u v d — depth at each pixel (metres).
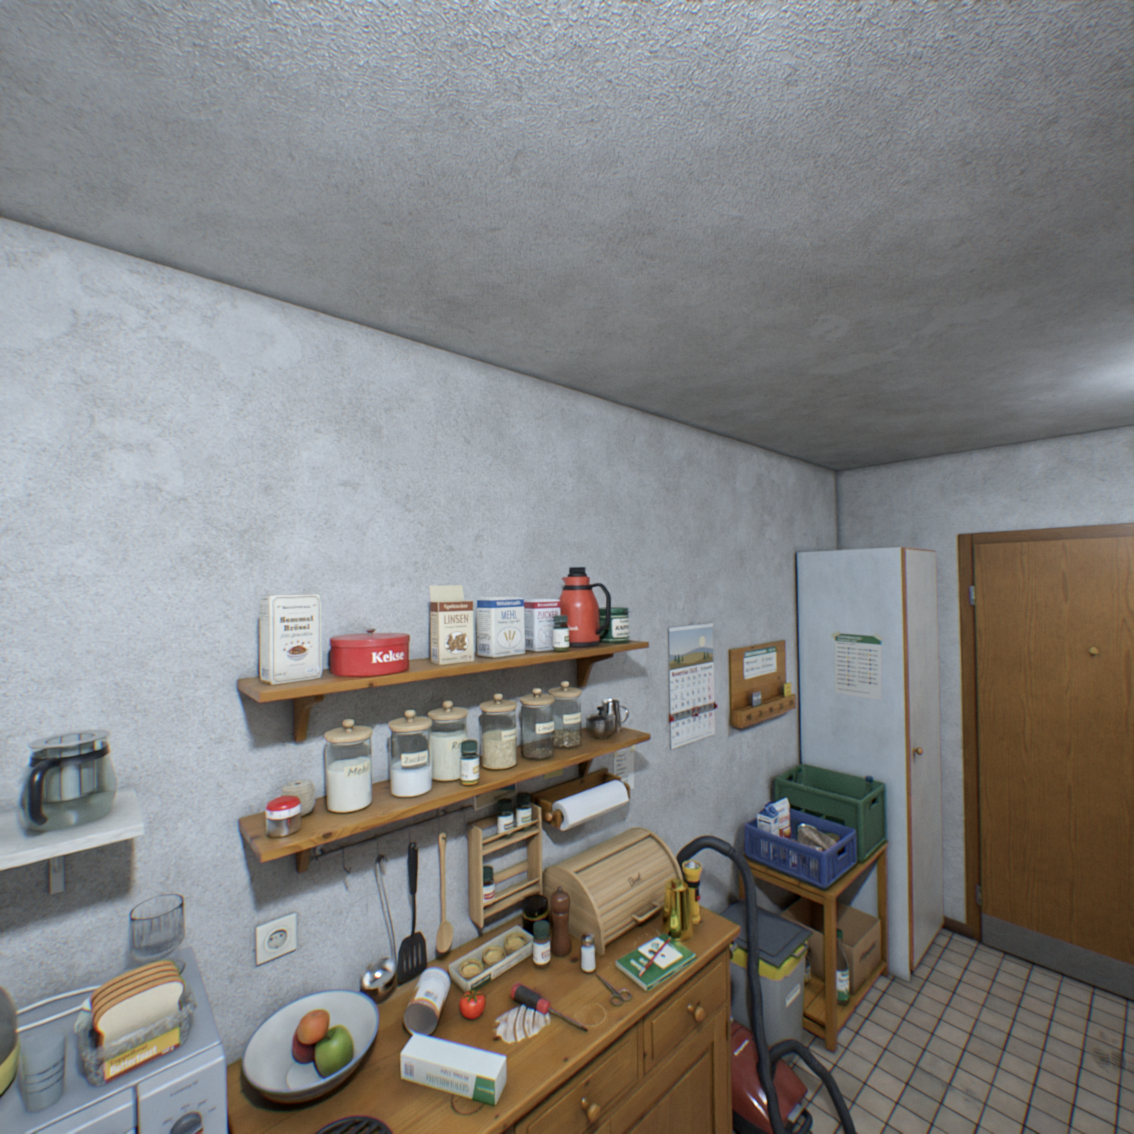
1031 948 2.518
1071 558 2.423
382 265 1.077
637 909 1.522
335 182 0.850
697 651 2.222
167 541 1.055
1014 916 2.568
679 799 2.128
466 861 1.484
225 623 1.117
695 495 2.247
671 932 1.473
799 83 0.690
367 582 1.319
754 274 1.129
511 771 1.382
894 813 2.477
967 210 0.934
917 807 2.487
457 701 1.478
